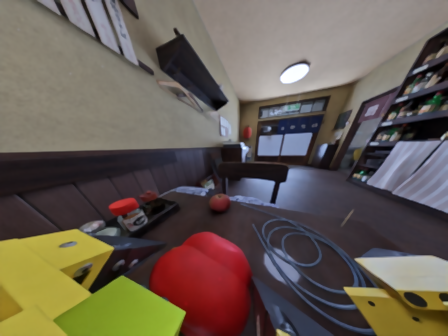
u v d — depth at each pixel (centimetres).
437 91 106.4
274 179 57.1
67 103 38.3
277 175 55.5
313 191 149.8
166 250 17.4
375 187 141.3
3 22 28.0
